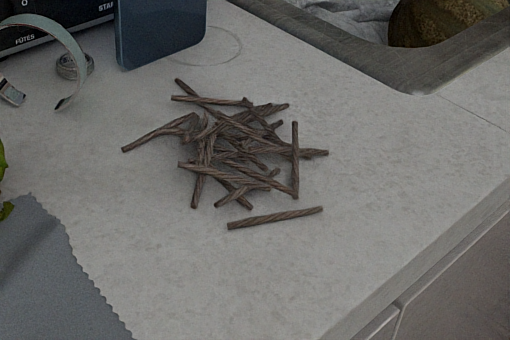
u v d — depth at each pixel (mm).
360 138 428
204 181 384
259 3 558
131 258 335
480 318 609
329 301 324
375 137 430
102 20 497
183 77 467
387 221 371
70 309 307
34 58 472
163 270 331
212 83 464
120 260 333
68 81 453
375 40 776
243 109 443
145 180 381
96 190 371
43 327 298
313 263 342
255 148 387
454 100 472
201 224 357
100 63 473
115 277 325
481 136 441
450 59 512
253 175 378
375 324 386
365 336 379
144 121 424
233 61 489
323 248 351
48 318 302
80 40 496
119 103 437
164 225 355
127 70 469
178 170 390
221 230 355
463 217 382
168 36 477
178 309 313
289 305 320
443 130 443
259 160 382
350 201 381
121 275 326
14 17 395
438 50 523
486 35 550
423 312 440
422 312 438
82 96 440
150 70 471
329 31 532
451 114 458
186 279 327
